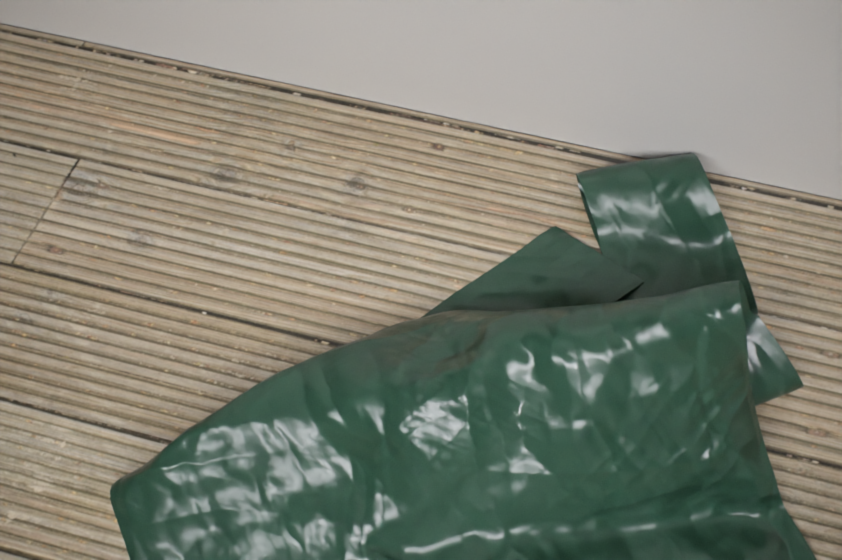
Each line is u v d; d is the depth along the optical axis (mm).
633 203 705
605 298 694
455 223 727
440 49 701
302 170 747
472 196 734
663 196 702
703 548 628
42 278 722
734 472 621
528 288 702
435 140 753
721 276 696
